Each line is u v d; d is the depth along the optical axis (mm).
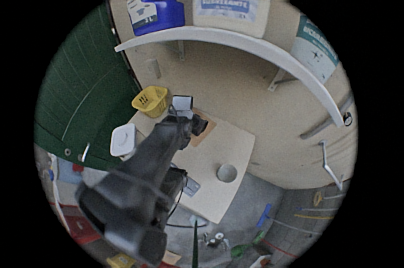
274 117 335
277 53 54
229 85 348
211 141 496
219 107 492
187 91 510
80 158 308
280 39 98
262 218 834
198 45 252
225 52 236
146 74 528
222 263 466
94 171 1143
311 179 407
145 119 566
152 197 81
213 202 364
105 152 563
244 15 51
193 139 500
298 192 689
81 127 311
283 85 208
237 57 232
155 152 113
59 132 146
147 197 71
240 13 51
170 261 494
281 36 88
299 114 233
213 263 487
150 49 331
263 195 1023
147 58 394
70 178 660
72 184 655
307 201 427
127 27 198
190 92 506
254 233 733
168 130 168
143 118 570
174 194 191
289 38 75
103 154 543
